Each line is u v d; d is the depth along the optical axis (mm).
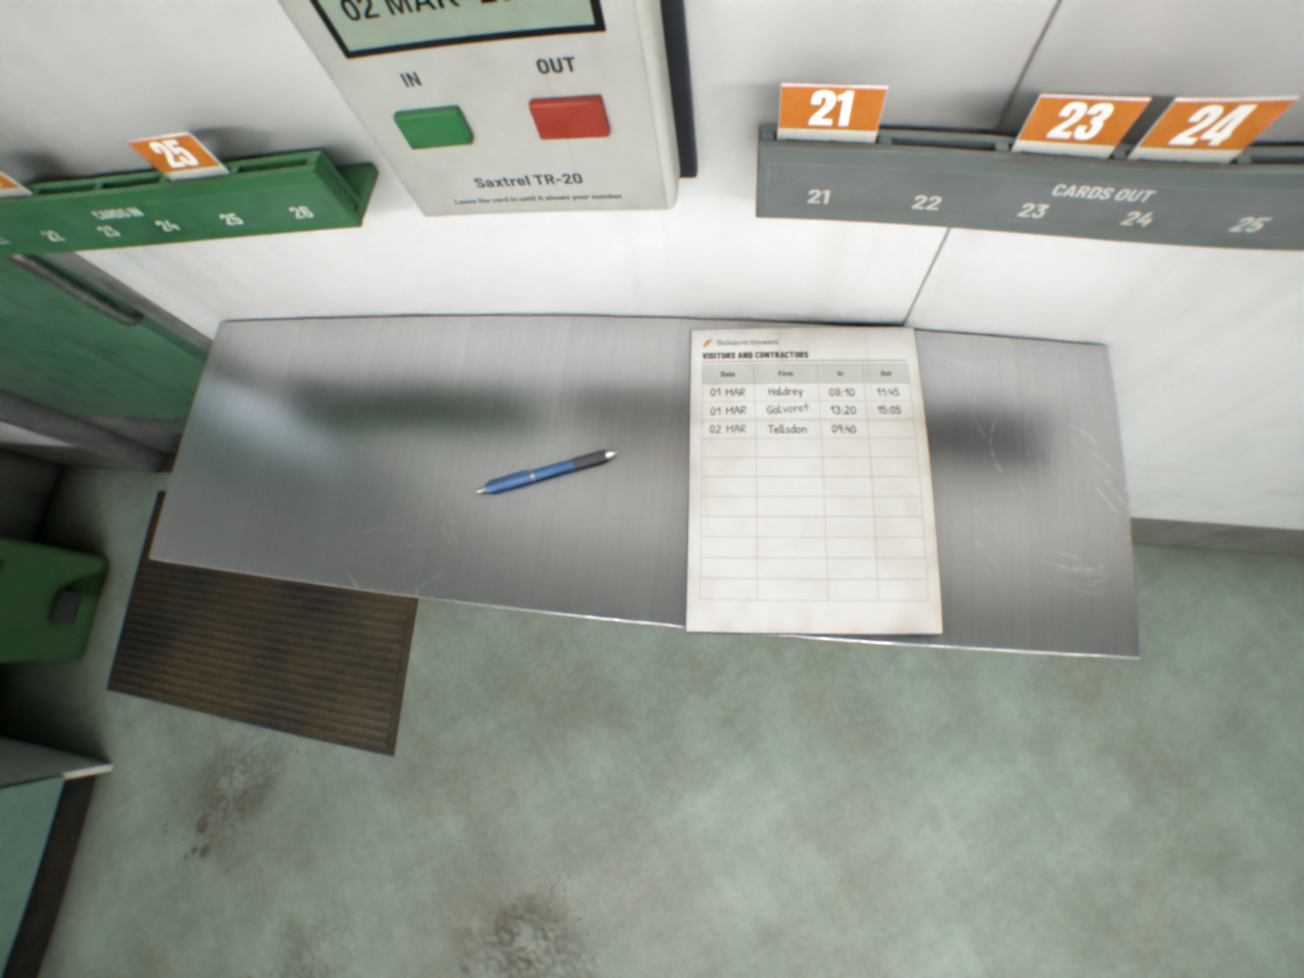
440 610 1500
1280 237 315
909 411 541
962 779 1229
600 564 558
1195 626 1233
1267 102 250
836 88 284
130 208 413
